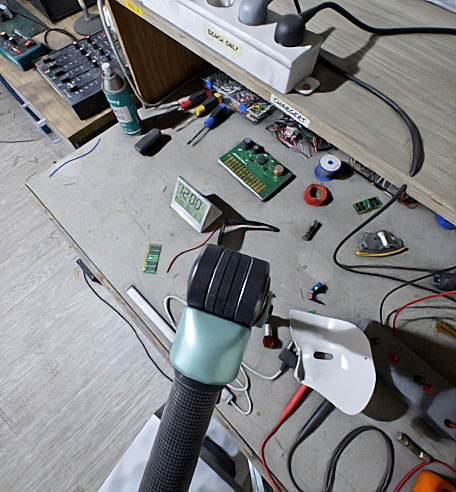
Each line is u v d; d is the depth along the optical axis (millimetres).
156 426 607
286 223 612
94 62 742
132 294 538
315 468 435
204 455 615
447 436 432
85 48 789
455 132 328
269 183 637
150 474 154
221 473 594
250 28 339
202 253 158
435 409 433
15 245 1451
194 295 153
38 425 1125
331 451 444
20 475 1059
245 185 639
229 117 744
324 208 628
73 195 643
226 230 605
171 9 399
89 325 1285
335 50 391
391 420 461
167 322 526
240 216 620
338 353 479
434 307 537
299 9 369
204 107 729
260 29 338
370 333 479
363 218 617
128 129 691
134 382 1188
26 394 1170
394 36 404
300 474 432
